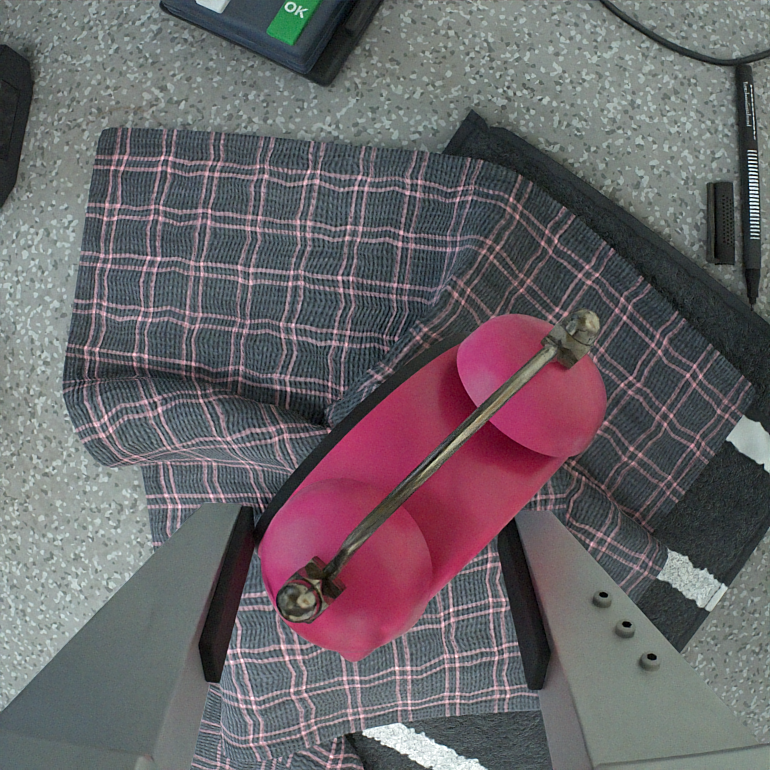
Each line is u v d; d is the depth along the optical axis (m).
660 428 0.306
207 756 0.310
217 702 0.309
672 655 0.077
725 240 0.297
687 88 0.300
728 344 0.307
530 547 0.101
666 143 0.302
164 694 0.070
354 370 0.303
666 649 0.078
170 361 0.307
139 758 0.058
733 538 0.315
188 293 0.304
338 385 0.304
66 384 0.280
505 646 0.300
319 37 0.268
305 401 0.304
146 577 0.090
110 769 0.057
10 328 0.310
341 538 0.085
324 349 0.302
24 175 0.303
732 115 0.301
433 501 0.096
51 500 0.317
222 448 0.283
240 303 0.305
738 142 0.302
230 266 0.303
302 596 0.079
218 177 0.300
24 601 0.322
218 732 0.310
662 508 0.309
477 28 0.298
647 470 0.308
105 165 0.299
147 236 0.302
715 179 0.304
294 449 0.278
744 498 0.313
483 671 0.300
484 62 0.299
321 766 0.296
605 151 0.303
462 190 0.295
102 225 0.301
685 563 0.316
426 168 0.296
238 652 0.270
